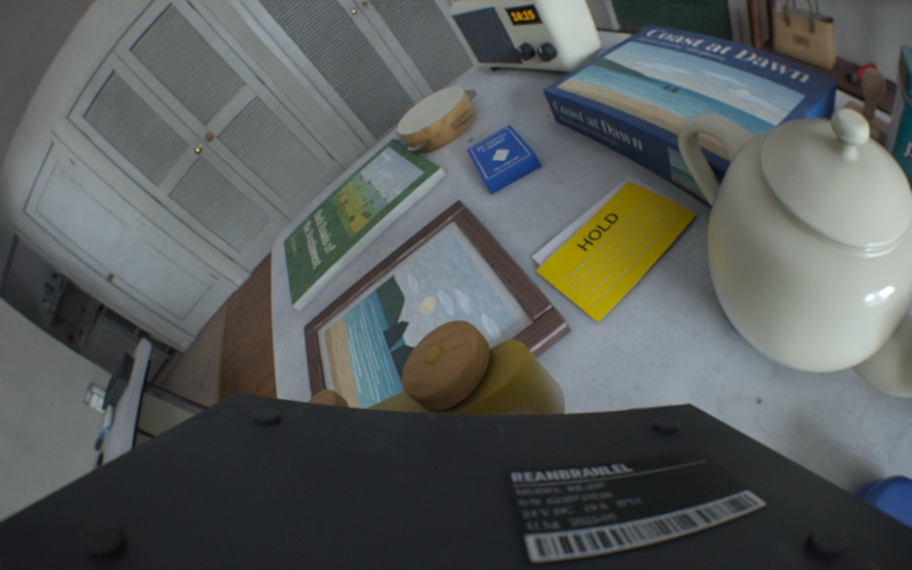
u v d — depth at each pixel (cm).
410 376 11.8
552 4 36.3
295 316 47.2
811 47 75.8
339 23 193.8
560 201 33.8
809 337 10.6
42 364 85.1
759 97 21.3
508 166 37.9
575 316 26.4
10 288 199.4
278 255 62.8
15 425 56.6
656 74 29.7
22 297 215.4
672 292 23.1
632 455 5.4
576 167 35.3
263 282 243.9
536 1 36.5
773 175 11.2
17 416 59.7
